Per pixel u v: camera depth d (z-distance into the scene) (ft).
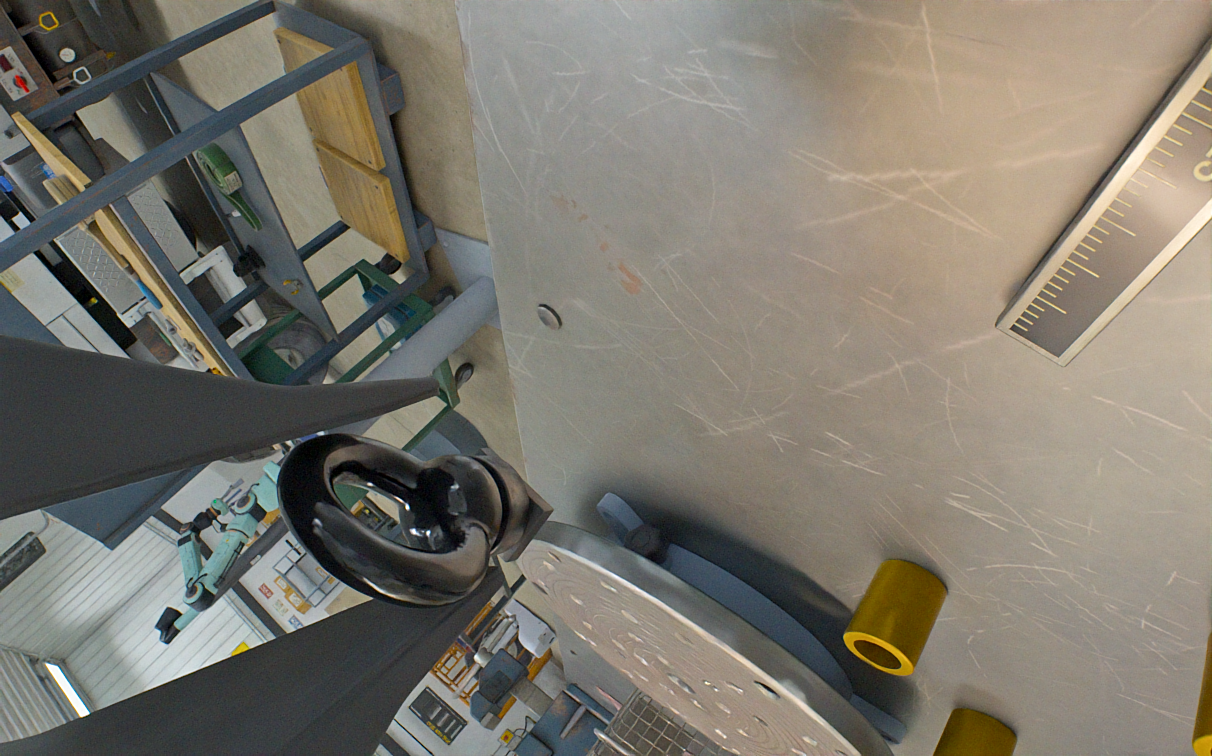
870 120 0.367
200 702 0.270
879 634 0.608
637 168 0.519
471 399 10.977
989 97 0.313
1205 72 0.227
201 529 5.776
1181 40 0.239
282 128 8.367
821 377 0.552
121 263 4.838
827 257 0.460
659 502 0.968
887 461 0.571
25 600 25.926
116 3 9.337
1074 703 0.637
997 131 0.322
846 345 0.508
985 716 0.785
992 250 0.372
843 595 0.805
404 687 0.268
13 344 0.172
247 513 5.633
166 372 0.213
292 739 0.219
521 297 0.796
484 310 7.212
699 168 0.479
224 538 5.472
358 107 5.884
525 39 0.493
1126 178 0.275
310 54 5.742
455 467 0.353
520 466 11.859
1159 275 0.312
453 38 4.996
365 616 0.322
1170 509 0.401
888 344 0.478
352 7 5.515
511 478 0.380
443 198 6.889
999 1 0.278
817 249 0.461
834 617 0.868
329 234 8.154
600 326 0.726
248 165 5.096
